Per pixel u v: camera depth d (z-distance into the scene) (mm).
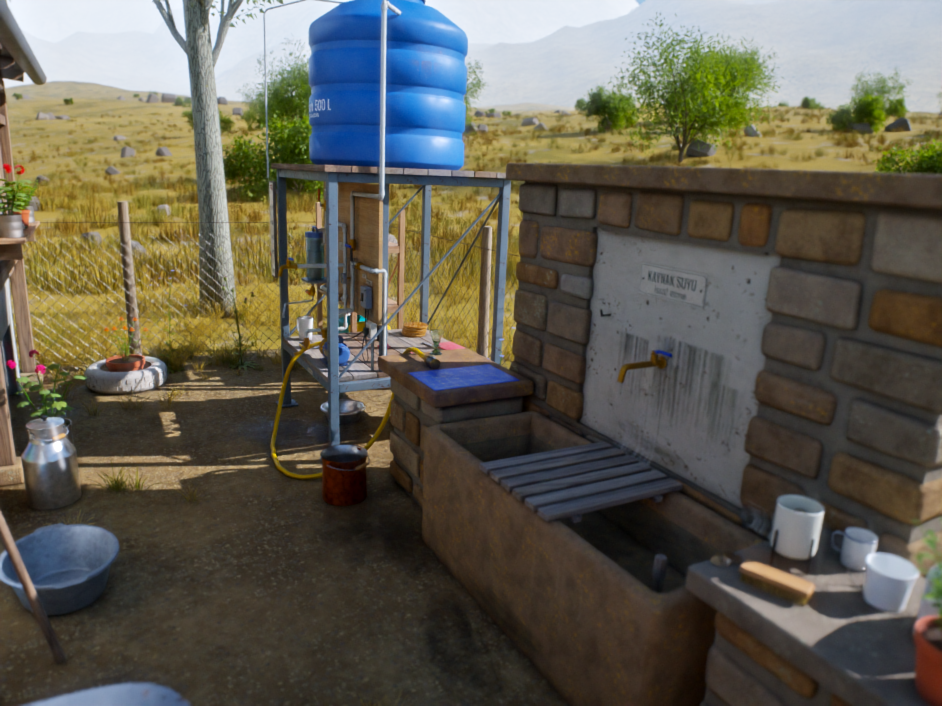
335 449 3645
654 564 2091
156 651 2390
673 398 2617
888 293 1824
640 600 1888
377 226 3853
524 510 2380
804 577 1761
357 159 3858
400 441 3652
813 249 1997
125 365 5059
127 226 5301
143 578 2809
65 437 3396
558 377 3234
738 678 1744
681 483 2580
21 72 4614
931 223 1710
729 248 2297
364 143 3828
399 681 2312
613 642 2000
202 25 6770
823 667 1460
